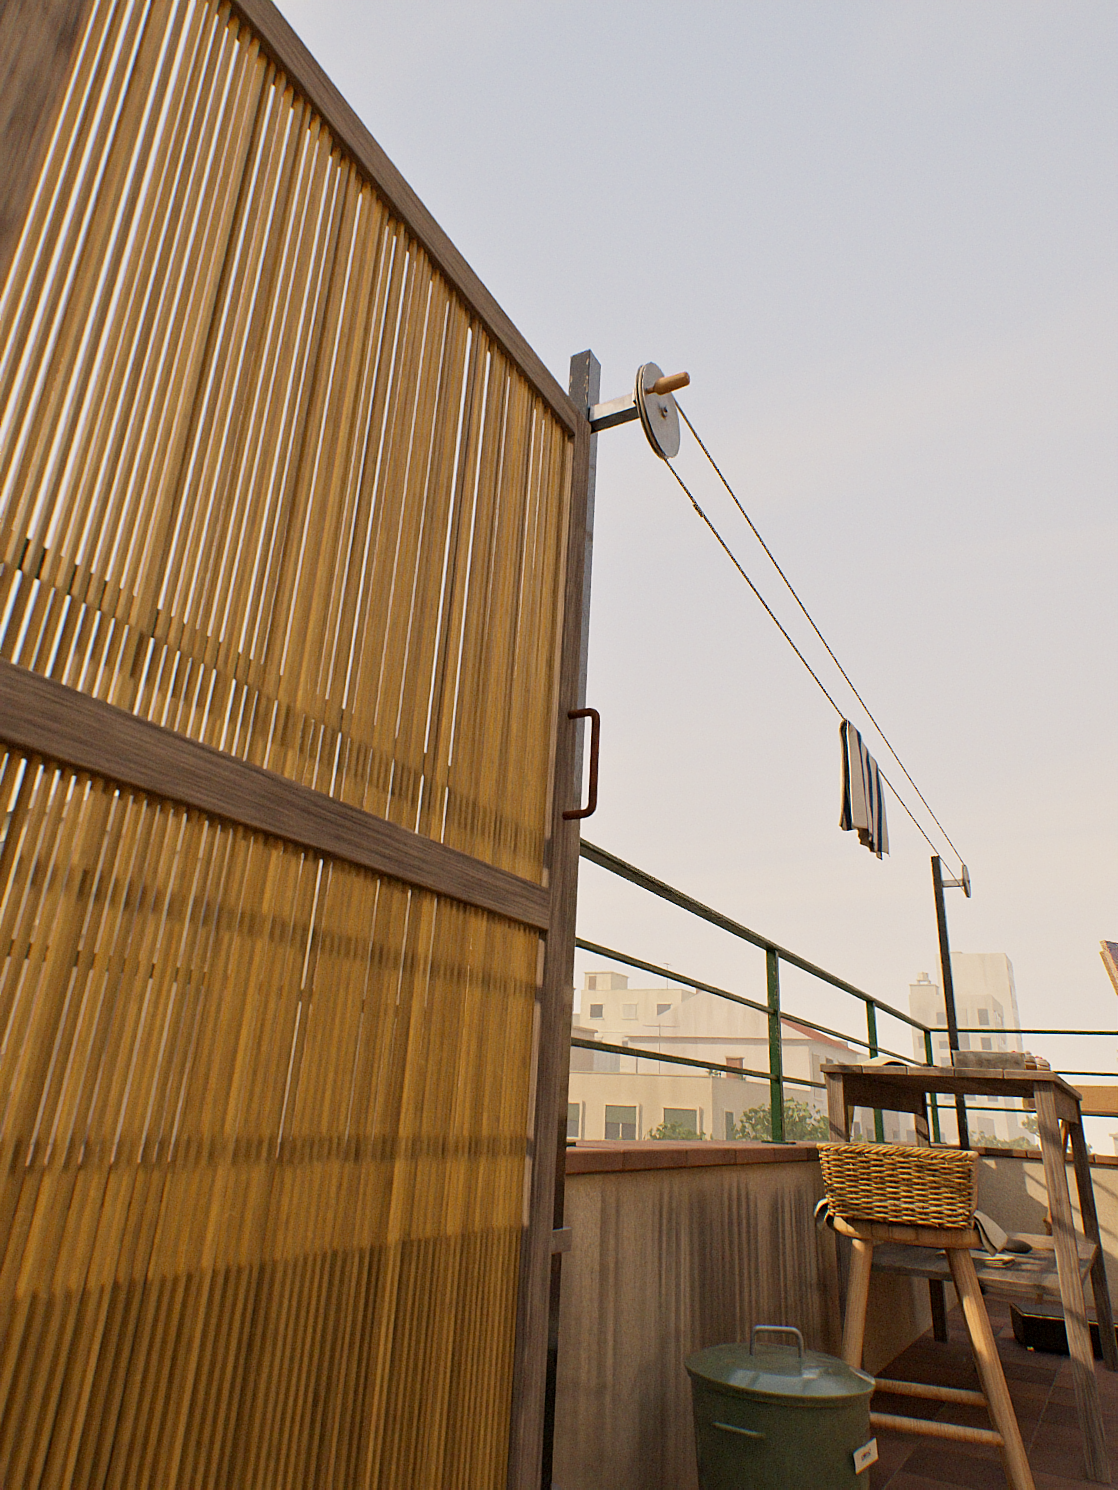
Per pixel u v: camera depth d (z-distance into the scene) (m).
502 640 1.162
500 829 1.102
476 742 1.080
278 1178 0.752
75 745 0.637
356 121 1.023
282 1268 0.742
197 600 0.756
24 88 0.676
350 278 0.995
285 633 0.839
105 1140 0.632
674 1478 1.498
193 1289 0.673
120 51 0.774
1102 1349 2.829
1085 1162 2.992
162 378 0.758
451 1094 0.954
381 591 0.963
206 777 0.727
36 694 0.618
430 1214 0.905
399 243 1.078
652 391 1.546
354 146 1.013
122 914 0.666
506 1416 0.968
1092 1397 1.943
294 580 0.858
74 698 0.641
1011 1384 2.570
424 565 1.037
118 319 0.729
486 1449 0.933
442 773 1.017
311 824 0.818
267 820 0.775
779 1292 2.020
